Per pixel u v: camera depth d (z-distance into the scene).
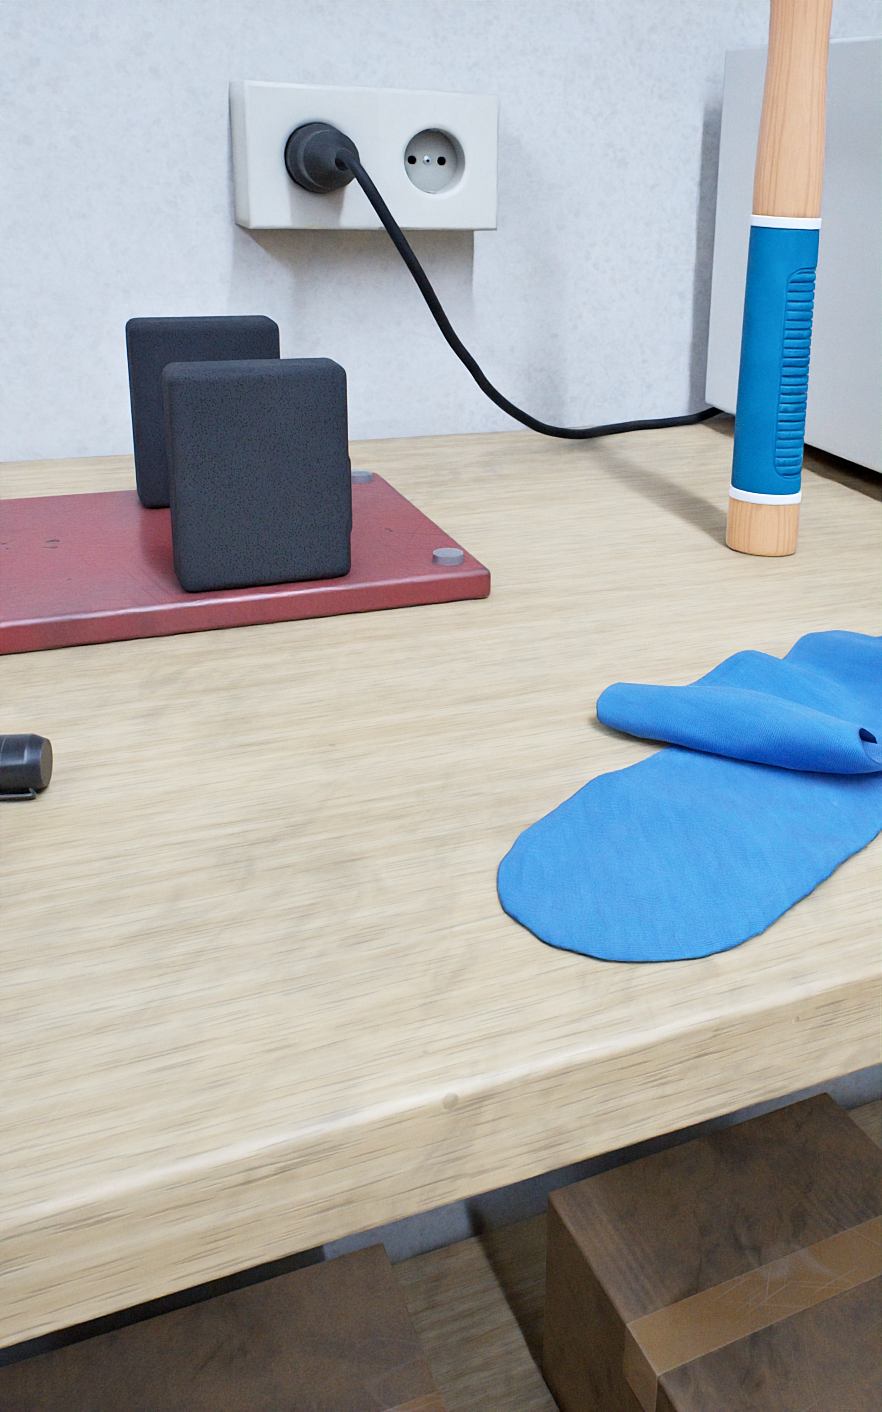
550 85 0.865
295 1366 0.783
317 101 0.760
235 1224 0.270
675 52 0.896
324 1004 0.311
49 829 0.382
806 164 0.605
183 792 0.406
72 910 0.343
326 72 0.801
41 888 0.353
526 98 0.860
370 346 0.861
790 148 0.604
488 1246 1.081
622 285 0.928
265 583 0.546
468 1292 1.038
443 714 0.468
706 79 0.912
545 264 0.899
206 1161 0.264
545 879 0.363
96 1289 0.260
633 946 0.335
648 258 0.931
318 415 0.534
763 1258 0.872
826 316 0.801
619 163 0.901
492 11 0.834
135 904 0.347
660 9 0.883
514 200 0.876
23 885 0.354
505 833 0.390
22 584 0.537
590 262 0.913
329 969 0.324
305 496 0.541
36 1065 0.287
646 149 0.907
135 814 0.392
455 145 0.815
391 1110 0.280
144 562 0.570
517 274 0.892
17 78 0.731
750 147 0.860
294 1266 1.047
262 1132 0.271
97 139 0.757
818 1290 0.849
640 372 0.954
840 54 0.764
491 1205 1.119
